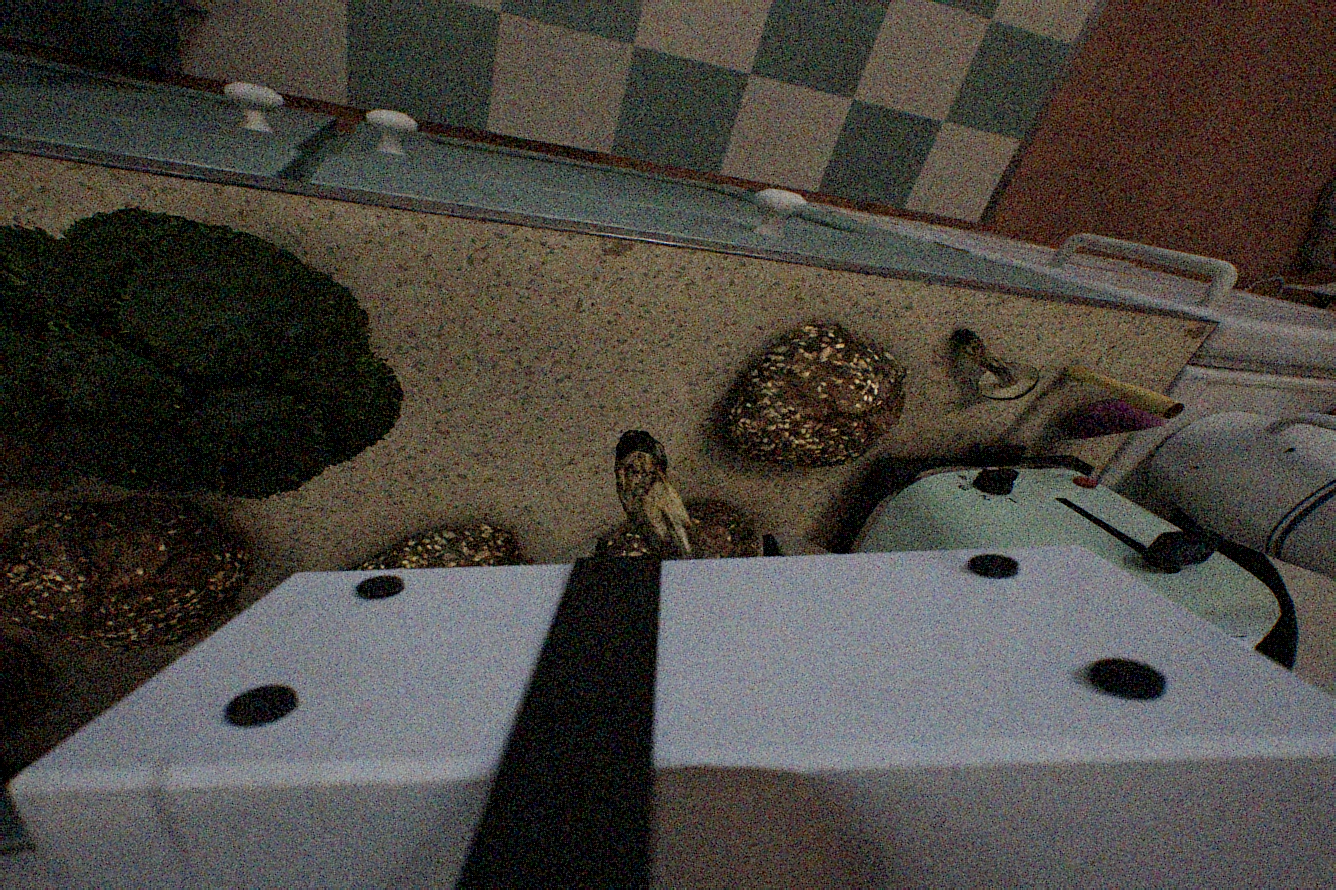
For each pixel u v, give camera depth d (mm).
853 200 1282
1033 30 1173
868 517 489
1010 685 70
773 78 1109
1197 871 64
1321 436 516
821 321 405
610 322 369
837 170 1235
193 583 362
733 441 419
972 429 500
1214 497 540
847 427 405
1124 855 64
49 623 354
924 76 1172
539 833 52
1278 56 1335
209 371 217
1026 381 446
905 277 401
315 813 63
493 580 102
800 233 534
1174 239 1553
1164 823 62
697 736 64
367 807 62
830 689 70
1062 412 515
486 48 981
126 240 230
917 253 563
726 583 98
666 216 466
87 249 218
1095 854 64
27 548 343
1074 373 477
